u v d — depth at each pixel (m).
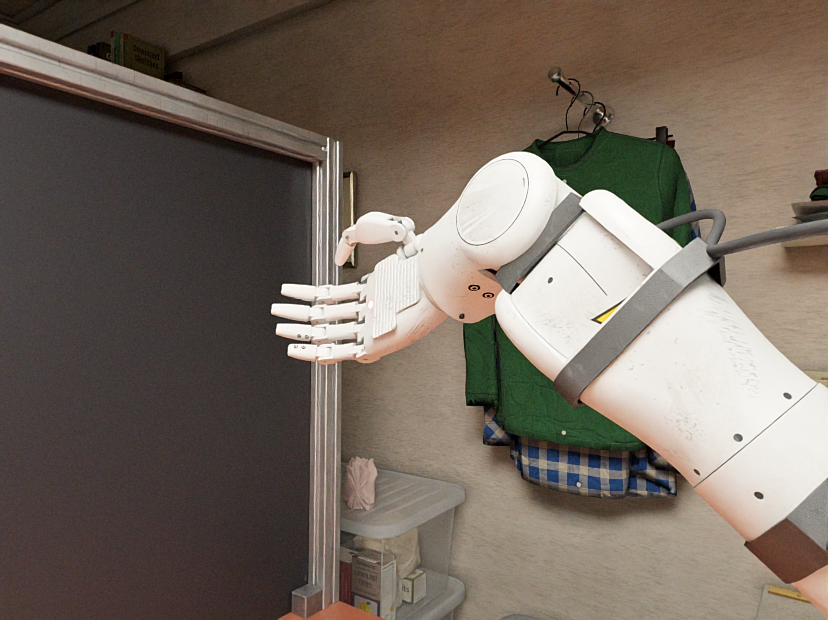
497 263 0.371
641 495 1.276
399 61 1.813
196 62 2.375
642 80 1.411
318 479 1.071
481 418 1.639
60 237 0.742
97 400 0.777
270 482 1.003
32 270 0.718
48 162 0.732
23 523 0.712
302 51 2.046
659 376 0.299
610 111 1.448
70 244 0.751
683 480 1.350
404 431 1.785
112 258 0.792
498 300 0.360
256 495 0.980
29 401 0.715
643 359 0.302
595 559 1.459
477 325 1.370
